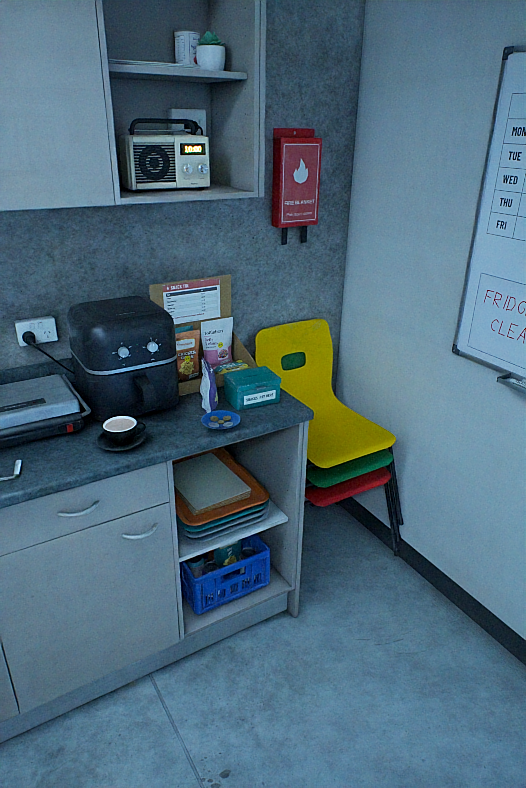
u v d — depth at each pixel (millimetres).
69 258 1772
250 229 2062
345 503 2743
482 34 1609
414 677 1929
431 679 1924
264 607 2112
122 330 1533
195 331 1902
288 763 1664
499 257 1704
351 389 2506
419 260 1998
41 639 1570
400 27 1851
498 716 1807
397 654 2012
